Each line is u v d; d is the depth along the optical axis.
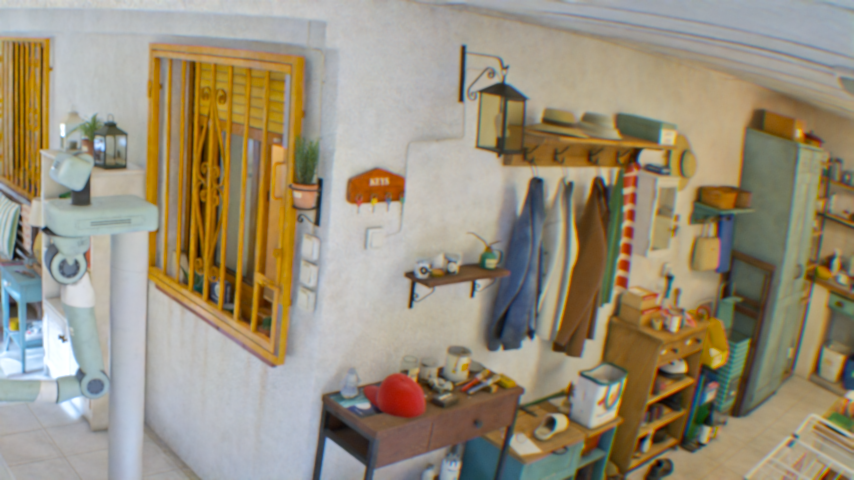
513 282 3.197
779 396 4.645
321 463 3.162
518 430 3.441
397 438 2.861
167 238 3.977
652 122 3.185
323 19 2.400
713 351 4.078
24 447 4.314
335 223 2.864
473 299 3.301
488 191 3.147
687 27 1.684
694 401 3.994
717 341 4.129
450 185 3.043
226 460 3.779
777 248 4.011
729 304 4.233
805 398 4.567
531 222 3.131
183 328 4.037
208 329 3.796
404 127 2.862
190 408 4.065
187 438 4.137
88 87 4.805
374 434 2.794
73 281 2.539
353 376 3.003
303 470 3.192
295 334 3.143
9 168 6.907
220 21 3.218
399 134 2.862
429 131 2.918
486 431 3.096
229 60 3.200
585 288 3.400
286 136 2.917
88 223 2.446
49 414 4.685
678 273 4.126
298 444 3.201
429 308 3.197
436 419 2.901
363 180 2.827
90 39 4.686
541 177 3.272
